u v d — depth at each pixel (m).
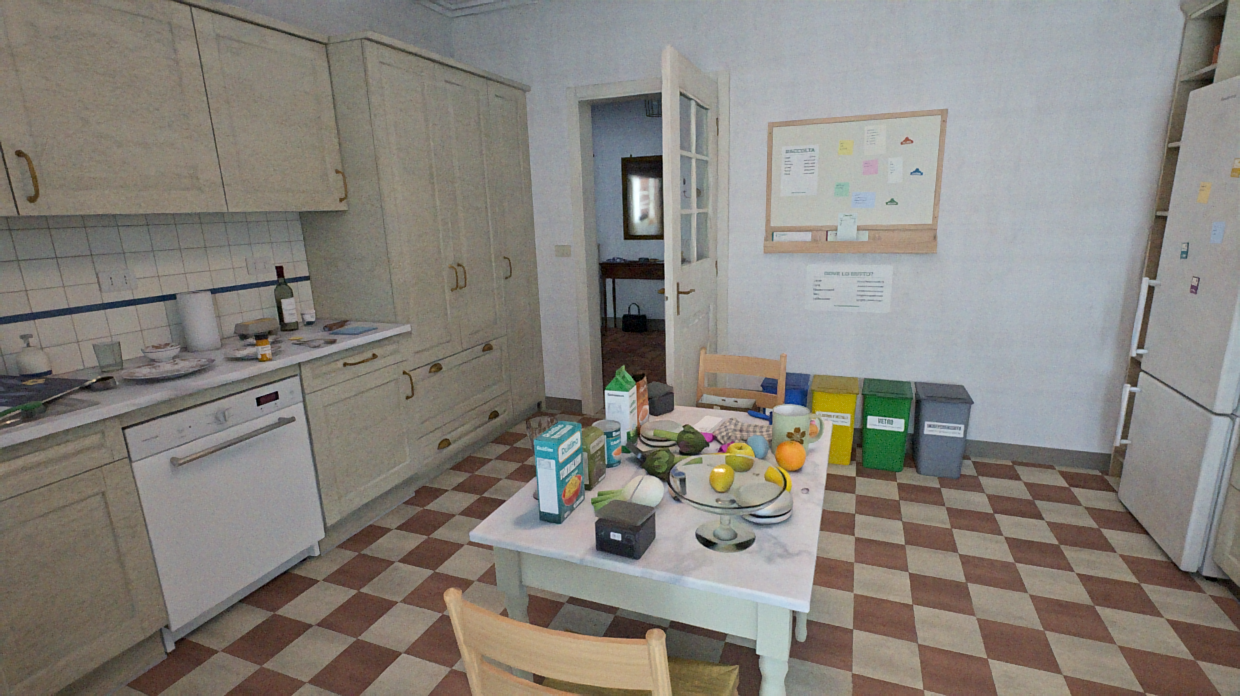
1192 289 2.183
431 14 3.639
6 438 1.453
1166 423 2.312
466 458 3.419
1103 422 2.995
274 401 2.173
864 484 2.969
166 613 1.858
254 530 2.132
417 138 2.825
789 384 3.214
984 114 2.884
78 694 1.706
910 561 2.327
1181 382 2.225
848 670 1.795
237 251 2.576
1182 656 1.813
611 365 5.352
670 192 2.595
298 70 2.453
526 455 3.437
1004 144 2.882
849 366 3.390
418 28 3.541
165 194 2.010
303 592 2.243
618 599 1.181
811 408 3.526
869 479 3.021
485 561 2.407
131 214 2.102
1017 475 3.020
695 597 1.113
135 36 1.903
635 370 5.166
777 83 3.190
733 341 3.608
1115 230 2.799
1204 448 2.057
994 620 1.990
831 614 2.040
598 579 1.188
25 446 1.516
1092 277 2.874
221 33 2.153
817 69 3.104
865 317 3.297
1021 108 2.825
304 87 2.484
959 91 2.899
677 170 2.653
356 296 2.838
